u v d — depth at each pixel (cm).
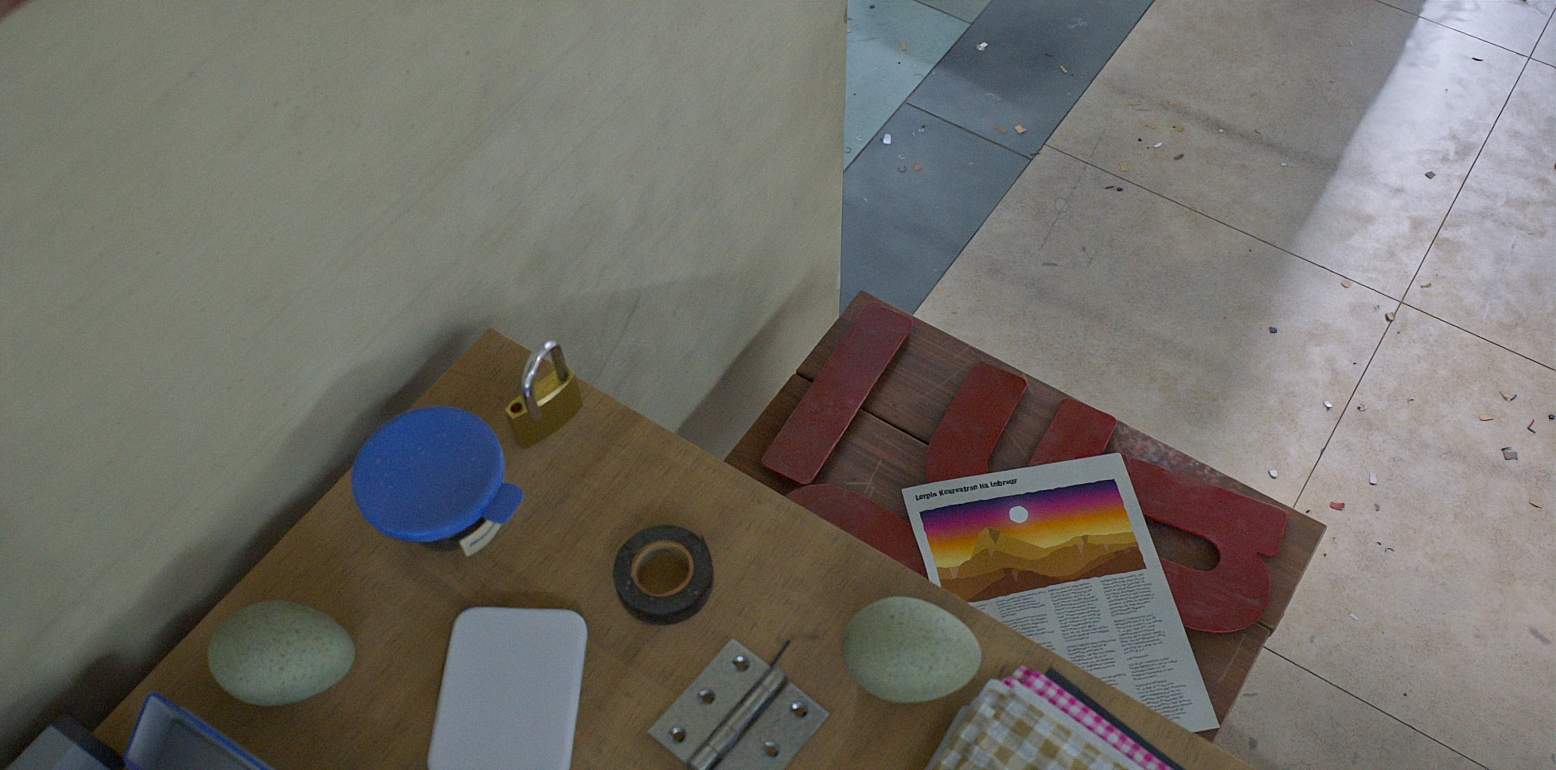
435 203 85.2
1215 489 127.4
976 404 133.2
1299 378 184.0
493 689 77.4
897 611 74.8
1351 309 190.4
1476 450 177.2
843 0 122.6
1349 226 198.9
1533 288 192.0
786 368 156.1
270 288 75.9
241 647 74.1
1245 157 206.9
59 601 73.3
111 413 70.1
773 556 83.2
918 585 82.0
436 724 76.3
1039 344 187.7
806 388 136.0
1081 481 128.0
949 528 125.8
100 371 68.2
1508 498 173.1
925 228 199.8
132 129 62.9
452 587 82.4
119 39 60.1
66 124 59.8
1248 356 186.1
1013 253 196.9
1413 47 220.0
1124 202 202.2
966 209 201.8
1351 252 196.2
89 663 77.7
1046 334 188.7
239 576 86.0
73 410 67.9
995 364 137.3
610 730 77.2
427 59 78.2
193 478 77.9
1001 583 123.1
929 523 126.0
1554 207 200.5
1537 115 211.1
